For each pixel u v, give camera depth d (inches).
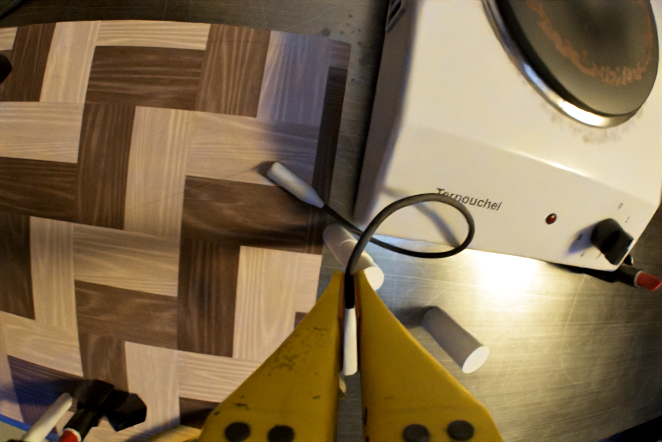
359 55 8.65
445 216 7.45
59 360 8.55
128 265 8.53
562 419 11.88
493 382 10.83
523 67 6.24
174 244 8.64
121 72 7.76
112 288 8.54
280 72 8.40
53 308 8.33
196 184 8.51
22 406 8.52
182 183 8.46
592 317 11.20
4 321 8.09
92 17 7.38
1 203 7.63
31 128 7.52
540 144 6.67
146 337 8.87
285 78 8.44
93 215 8.19
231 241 8.85
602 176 7.06
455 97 6.26
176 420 9.36
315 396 2.35
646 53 6.32
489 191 7.12
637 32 6.20
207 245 8.78
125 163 8.15
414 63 6.08
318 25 8.38
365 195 7.77
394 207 5.68
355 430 10.30
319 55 8.47
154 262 8.63
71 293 8.37
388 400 2.26
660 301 11.97
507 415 11.23
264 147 8.63
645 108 7.05
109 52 7.61
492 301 10.29
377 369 2.70
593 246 8.27
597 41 6.05
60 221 8.05
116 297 8.59
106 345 8.73
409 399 2.23
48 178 7.83
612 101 6.31
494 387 10.88
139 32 7.67
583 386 11.76
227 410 2.14
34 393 8.54
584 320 11.14
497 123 6.46
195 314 8.99
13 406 8.46
